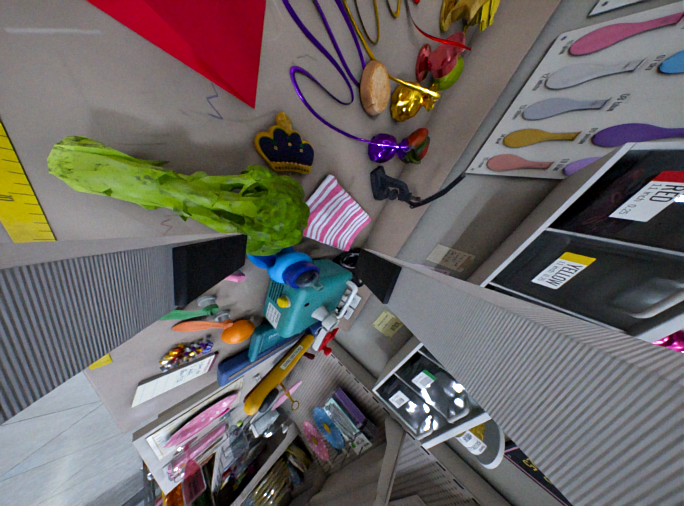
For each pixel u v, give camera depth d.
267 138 0.190
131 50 0.111
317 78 0.197
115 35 0.105
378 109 0.265
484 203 0.390
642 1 0.249
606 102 0.268
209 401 0.490
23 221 0.118
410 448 0.515
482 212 0.394
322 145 0.252
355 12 0.186
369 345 0.657
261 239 0.135
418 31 0.256
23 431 0.826
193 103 0.142
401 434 0.508
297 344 0.495
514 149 0.344
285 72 0.173
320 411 0.703
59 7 0.091
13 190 0.110
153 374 0.273
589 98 0.282
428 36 0.249
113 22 0.102
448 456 0.476
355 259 0.521
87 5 0.095
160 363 0.270
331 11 0.171
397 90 0.281
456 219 0.428
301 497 1.002
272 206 0.124
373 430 0.553
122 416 0.277
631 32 0.251
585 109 0.286
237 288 0.295
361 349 0.686
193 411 0.459
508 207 0.365
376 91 0.244
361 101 0.251
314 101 0.209
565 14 0.292
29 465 0.939
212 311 0.241
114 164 0.105
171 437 0.429
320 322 0.594
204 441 0.604
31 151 0.107
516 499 0.414
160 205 0.129
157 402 0.316
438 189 0.431
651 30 0.244
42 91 0.099
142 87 0.121
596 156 0.284
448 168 0.409
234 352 0.404
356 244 0.548
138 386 0.257
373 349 0.647
